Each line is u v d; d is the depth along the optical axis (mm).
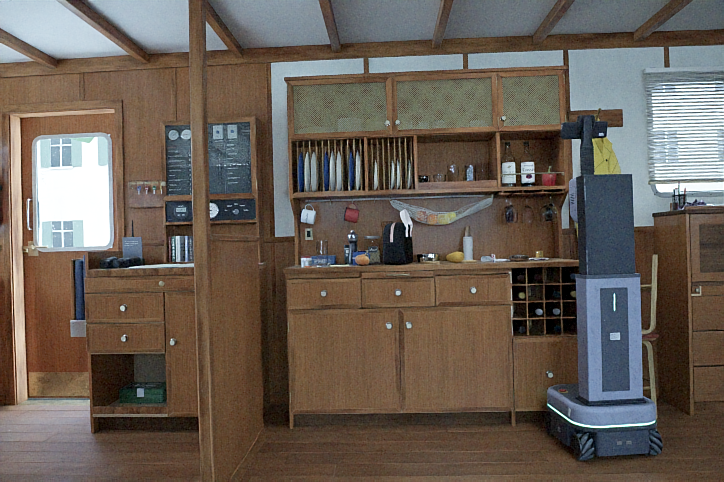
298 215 3306
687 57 3256
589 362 2390
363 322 2885
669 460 2341
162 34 3115
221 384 2089
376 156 3331
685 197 3100
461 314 2857
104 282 2895
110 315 2892
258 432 2650
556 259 3056
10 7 2682
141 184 3407
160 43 3252
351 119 3091
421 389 2867
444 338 2862
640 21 3099
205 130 1968
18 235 3542
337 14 2922
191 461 2501
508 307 2843
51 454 2612
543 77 3168
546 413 2721
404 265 2870
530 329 3068
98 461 2518
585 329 2408
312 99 3104
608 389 2391
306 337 2901
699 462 2305
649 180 3224
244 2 2740
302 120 3106
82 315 2953
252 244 2646
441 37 3137
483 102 3297
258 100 3398
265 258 3391
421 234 3315
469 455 2487
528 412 2903
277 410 3257
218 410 2042
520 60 3311
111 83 3451
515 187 3050
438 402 2862
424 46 3323
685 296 2925
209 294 1963
